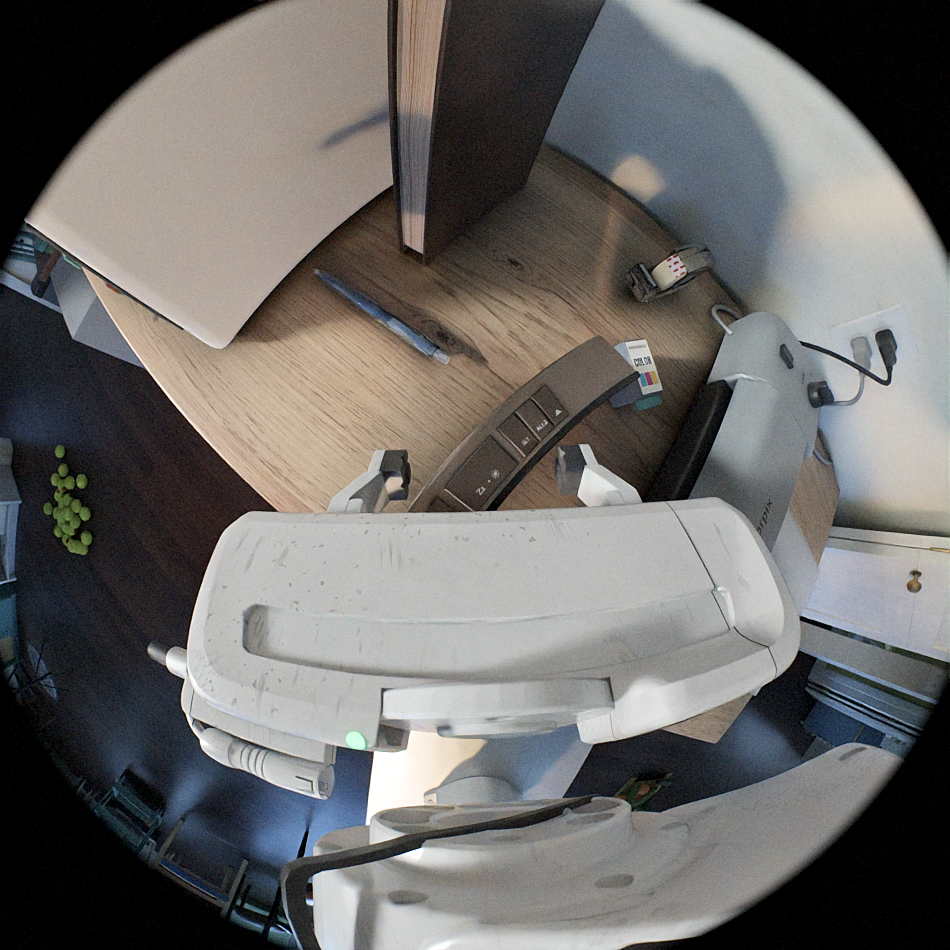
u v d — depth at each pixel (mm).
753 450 187
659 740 1167
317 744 59
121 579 804
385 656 71
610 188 268
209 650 62
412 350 234
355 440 227
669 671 57
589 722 77
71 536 733
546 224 253
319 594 81
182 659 67
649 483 261
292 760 54
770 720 1365
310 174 140
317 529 99
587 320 256
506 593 83
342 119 115
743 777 1363
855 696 880
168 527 869
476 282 242
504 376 244
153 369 196
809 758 1526
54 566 679
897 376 150
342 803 923
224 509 916
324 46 53
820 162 79
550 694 52
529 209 251
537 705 50
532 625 78
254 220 135
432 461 235
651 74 115
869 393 205
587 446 145
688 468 224
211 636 66
